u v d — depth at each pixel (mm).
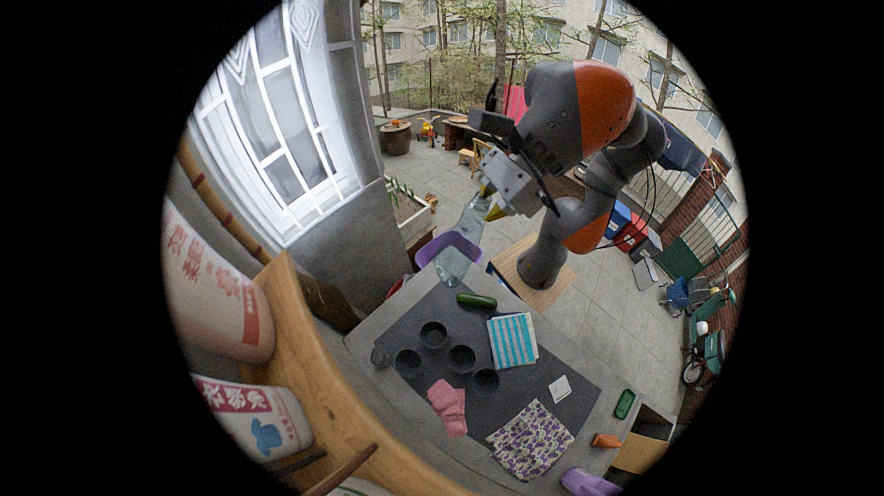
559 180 1877
